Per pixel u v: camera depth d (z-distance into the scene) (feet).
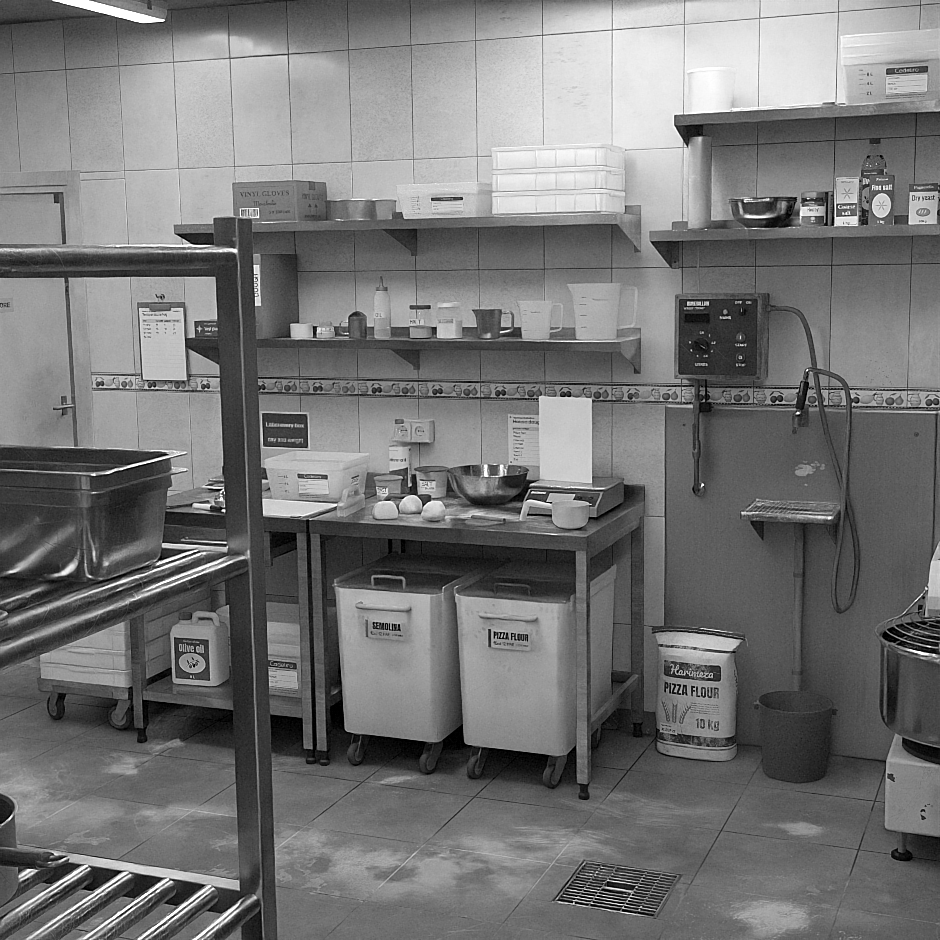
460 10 17.195
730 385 16.620
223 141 18.624
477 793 15.740
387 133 17.763
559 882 13.486
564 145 15.911
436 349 16.990
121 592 4.890
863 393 16.080
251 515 5.267
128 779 16.345
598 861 13.943
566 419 16.602
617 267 16.922
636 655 17.318
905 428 15.967
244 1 18.030
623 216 16.045
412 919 12.785
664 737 16.818
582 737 15.389
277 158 18.371
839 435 16.241
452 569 17.042
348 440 18.560
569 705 15.658
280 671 17.051
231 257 5.094
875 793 15.597
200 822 15.064
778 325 16.322
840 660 16.595
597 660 16.558
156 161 19.036
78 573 4.805
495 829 14.749
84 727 18.198
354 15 17.707
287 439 18.877
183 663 17.612
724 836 14.497
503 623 15.637
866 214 15.402
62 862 4.835
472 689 15.912
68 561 4.806
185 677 17.631
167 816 15.242
